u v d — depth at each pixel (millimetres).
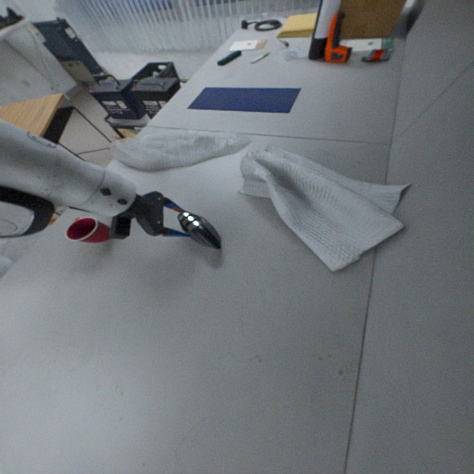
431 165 308
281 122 591
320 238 372
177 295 381
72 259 457
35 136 179
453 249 216
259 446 265
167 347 339
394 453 195
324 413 272
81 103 2937
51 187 194
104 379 329
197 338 339
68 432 302
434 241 246
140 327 362
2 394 340
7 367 361
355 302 332
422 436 177
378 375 252
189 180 528
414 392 199
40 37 2086
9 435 310
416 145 373
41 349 368
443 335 192
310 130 556
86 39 2403
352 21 738
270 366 306
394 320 261
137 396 311
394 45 713
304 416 273
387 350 253
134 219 489
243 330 335
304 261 378
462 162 250
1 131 155
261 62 794
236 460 262
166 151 557
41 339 377
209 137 606
